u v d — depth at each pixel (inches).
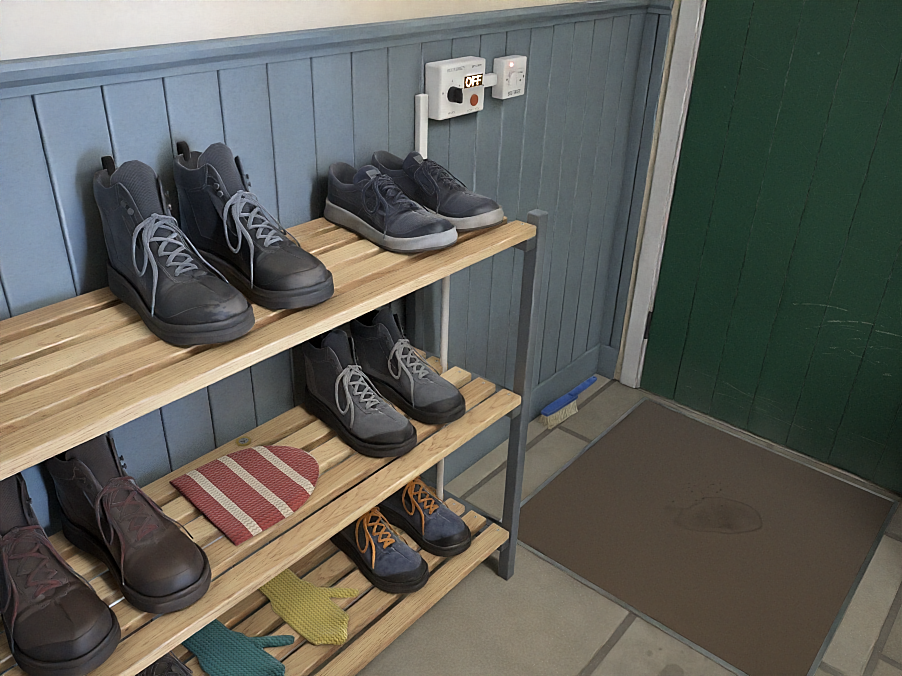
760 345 91.22
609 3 78.22
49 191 42.10
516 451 66.36
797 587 73.85
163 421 53.36
